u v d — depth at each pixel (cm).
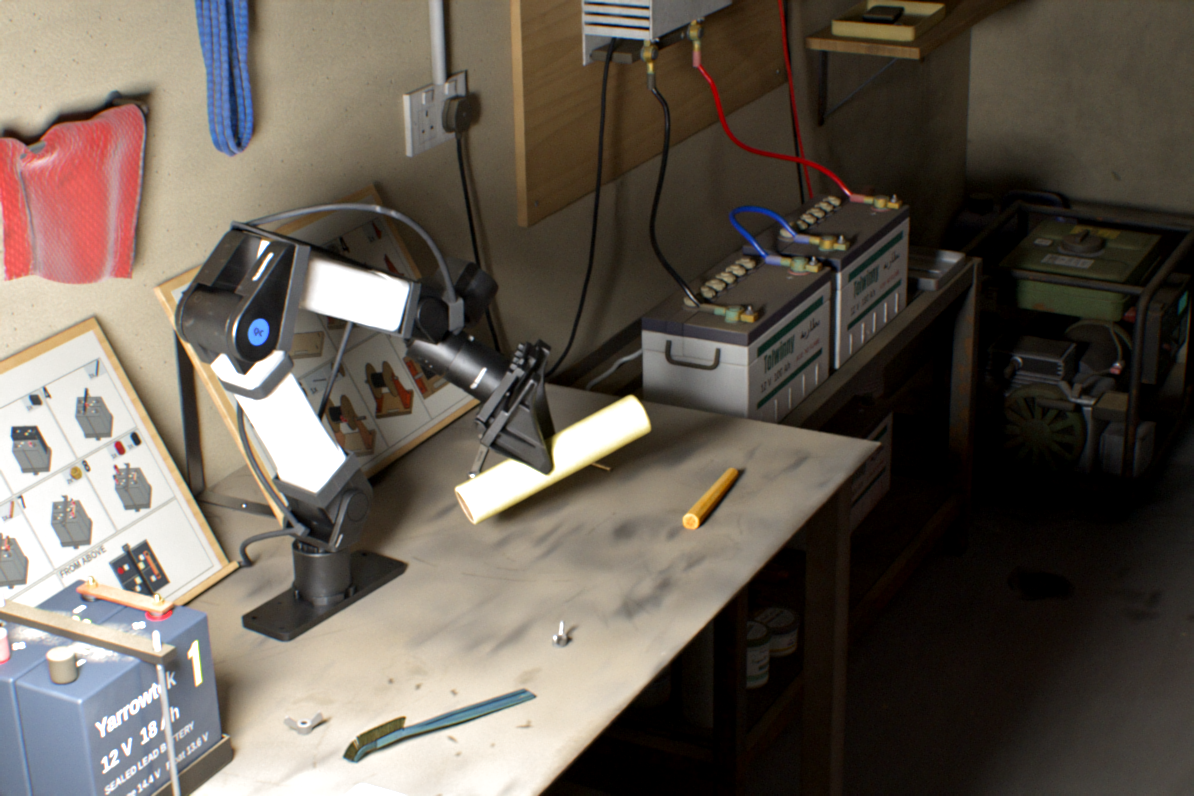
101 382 225.1
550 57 312.1
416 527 241.7
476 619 220.6
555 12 311.2
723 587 226.1
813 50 411.4
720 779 319.4
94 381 224.4
